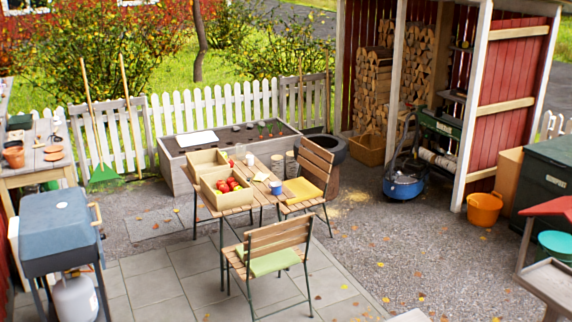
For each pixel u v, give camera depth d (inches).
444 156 204.79
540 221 160.17
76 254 107.91
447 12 200.94
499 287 143.92
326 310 135.90
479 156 182.62
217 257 159.75
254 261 126.40
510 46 167.77
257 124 232.39
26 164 147.22
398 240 167.97
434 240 167.68
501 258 157.39
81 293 118.60
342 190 202.95
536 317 131.82
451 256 158.85
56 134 171.15
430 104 217.09
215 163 159.83
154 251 163.23
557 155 153.36
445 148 233.25
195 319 133.10
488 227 174.97
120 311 135.97
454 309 135.46
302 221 120.36
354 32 237.78
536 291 77.44
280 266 124.85
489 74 168.22
